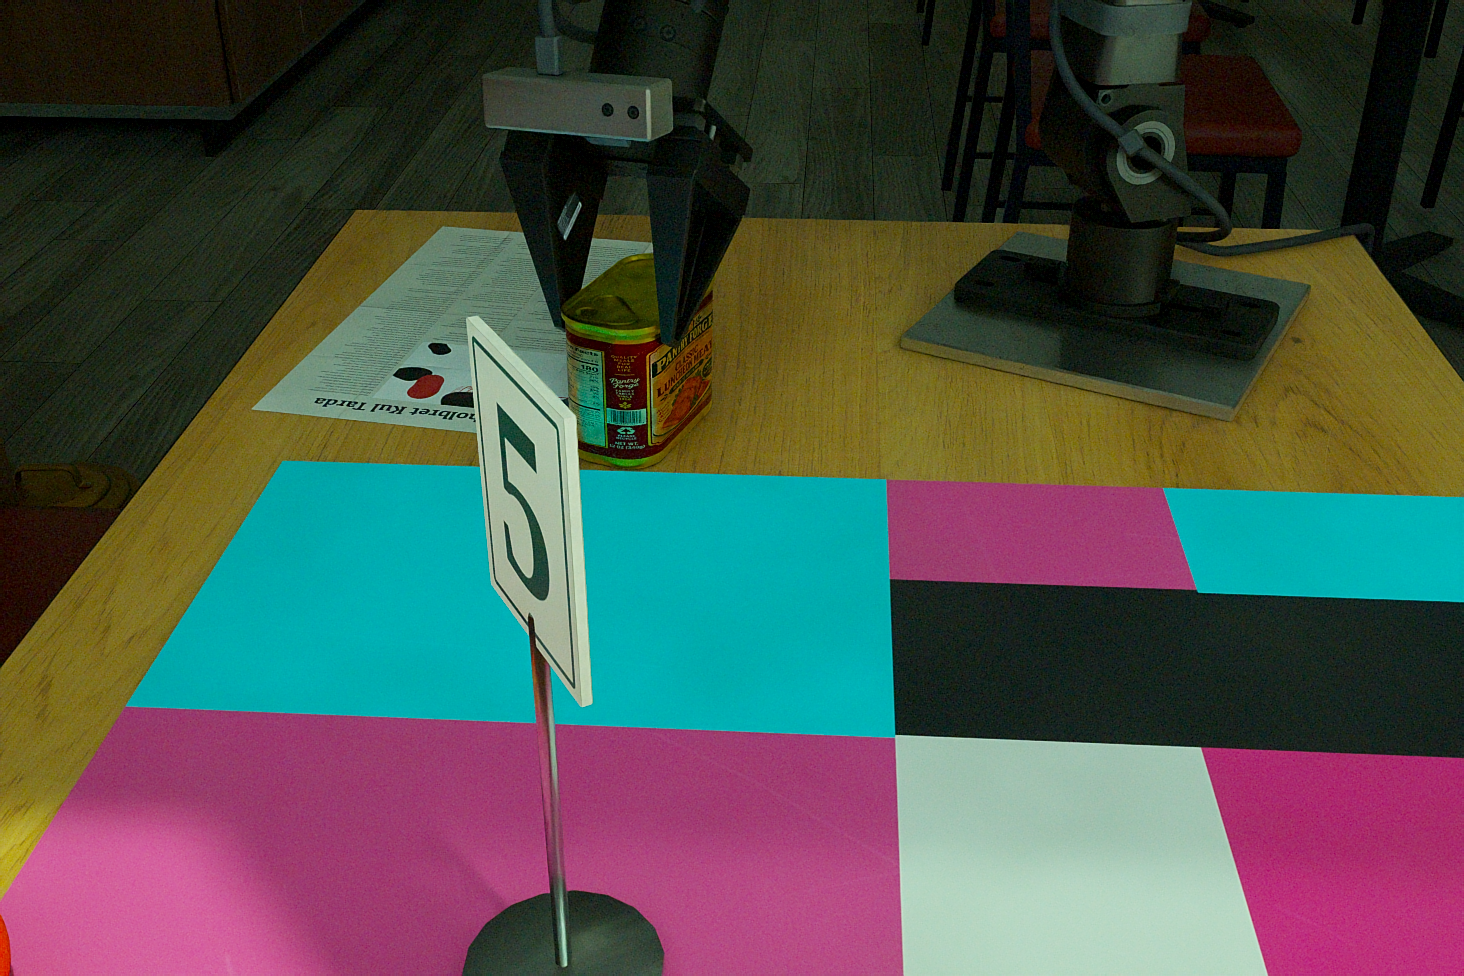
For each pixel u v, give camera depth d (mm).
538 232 806
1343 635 707
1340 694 670
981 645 702
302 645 703
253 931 555
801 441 870
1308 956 544
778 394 919
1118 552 768
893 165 3572
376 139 3747
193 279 3010
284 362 959
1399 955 544
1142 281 957
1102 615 721
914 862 584
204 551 774
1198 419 891
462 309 1026
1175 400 896
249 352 971
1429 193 3307
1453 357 2695
